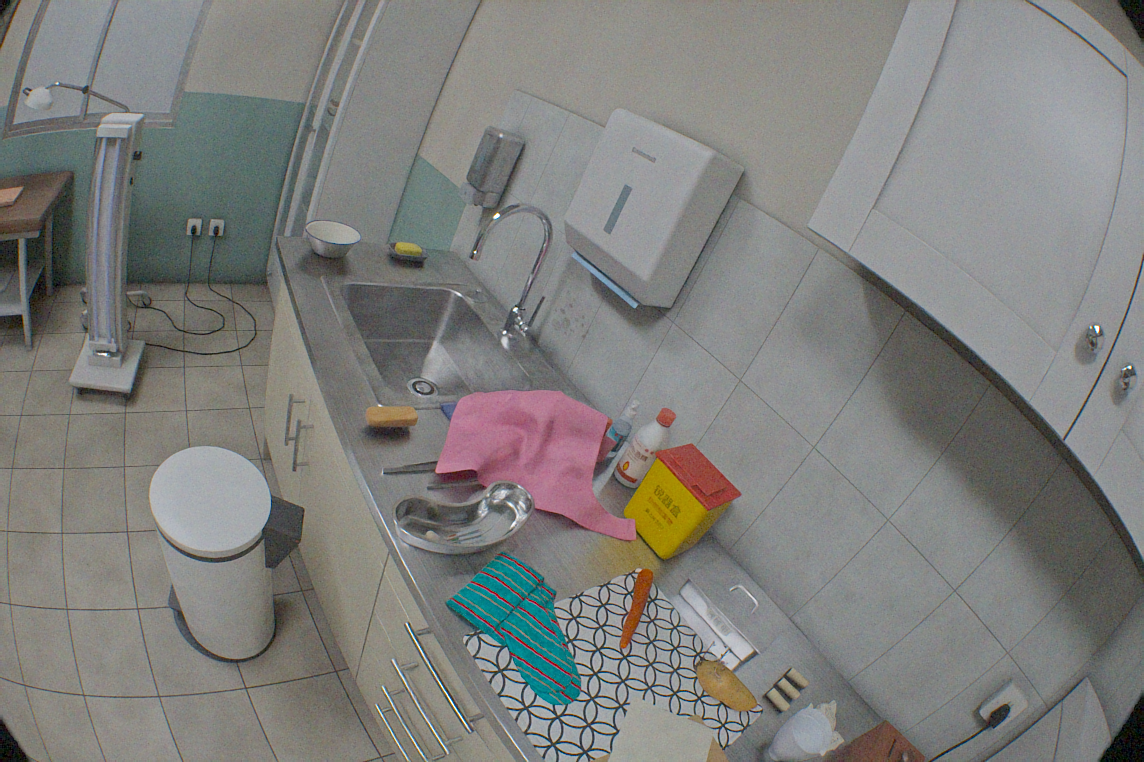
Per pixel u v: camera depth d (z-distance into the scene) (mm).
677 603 823
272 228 2539
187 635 1036
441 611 642
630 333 1186
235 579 899
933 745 579
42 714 399
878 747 535
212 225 2259
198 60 1674
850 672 764
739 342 981
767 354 937
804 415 881
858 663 755
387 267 1439
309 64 2081
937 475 685
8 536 752
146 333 1909
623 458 1049
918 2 431
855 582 785
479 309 1447
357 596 982
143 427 1526
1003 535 576
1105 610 353
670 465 883
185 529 805
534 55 1435
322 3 1887
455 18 1677
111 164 1145
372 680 993
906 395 734
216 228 2265
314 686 1149
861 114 758
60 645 674
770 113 901
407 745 893
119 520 1176
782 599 896
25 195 1106
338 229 1418
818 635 829
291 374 1292
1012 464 578
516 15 1507
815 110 827
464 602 662
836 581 814
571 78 1317
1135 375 258
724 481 909
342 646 1144
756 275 948
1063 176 338
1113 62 183
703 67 1005
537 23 1424
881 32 686
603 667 655
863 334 793
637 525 942
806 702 697
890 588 731
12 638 501
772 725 639
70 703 547
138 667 845
